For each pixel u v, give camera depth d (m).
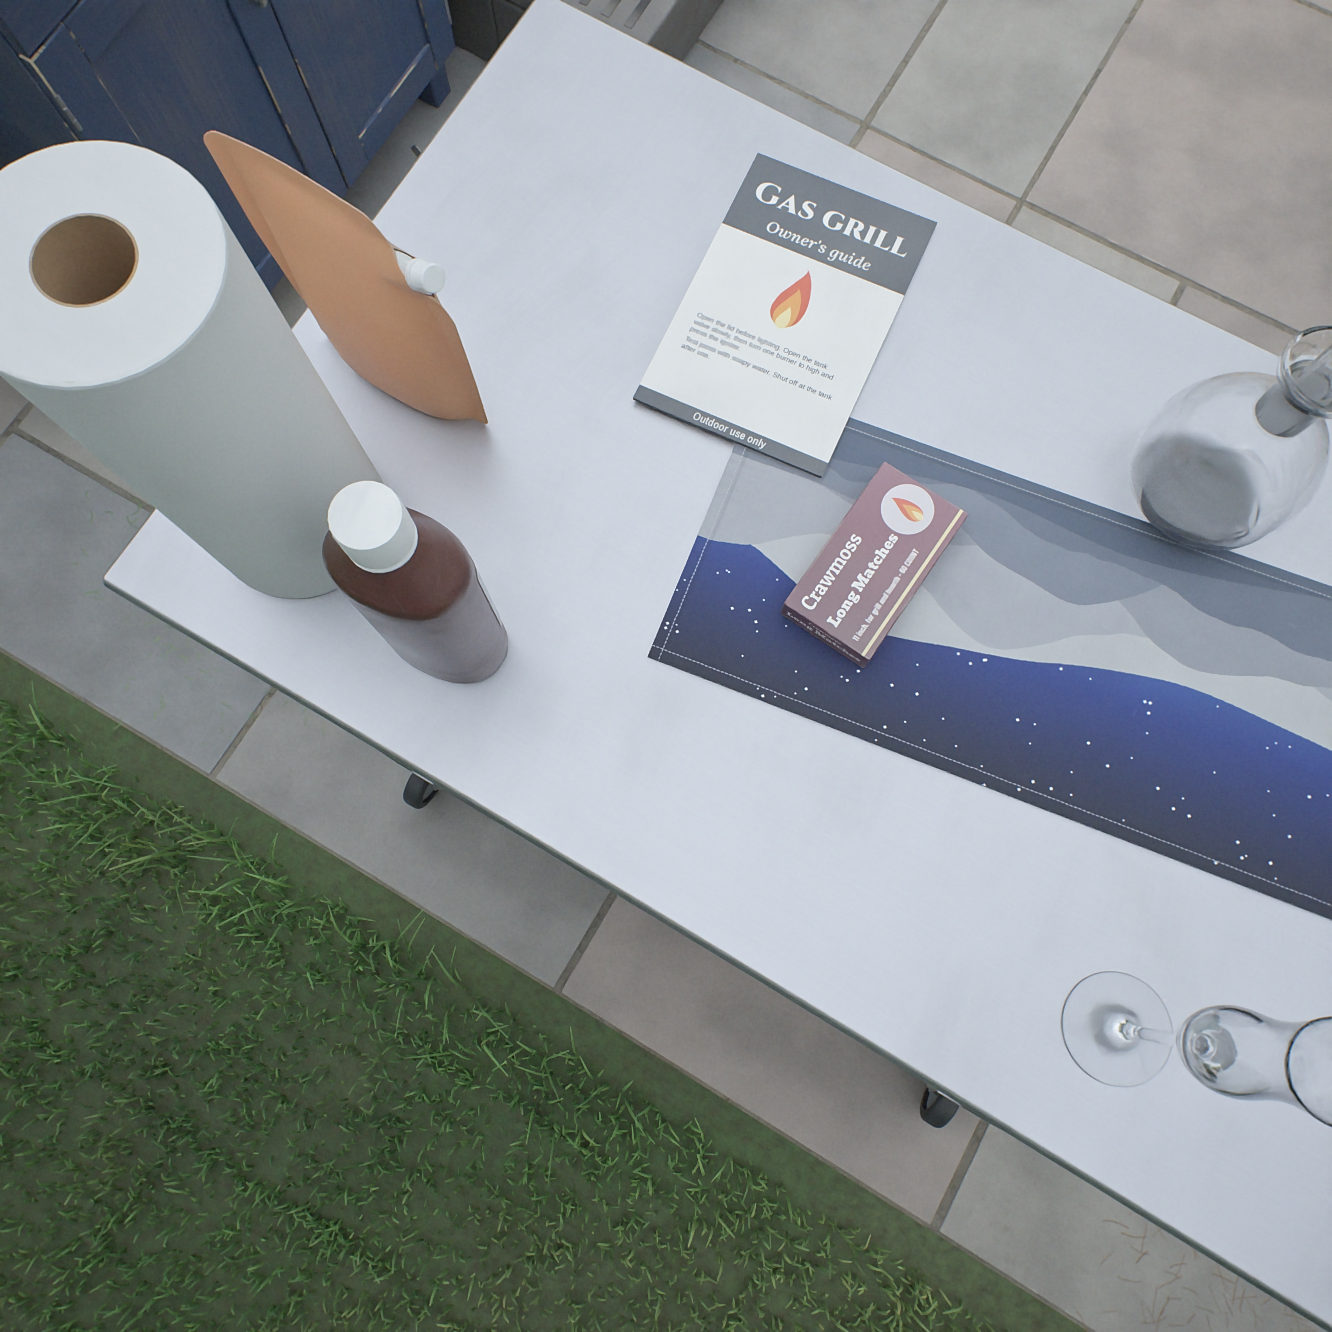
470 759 0.689
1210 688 0.700
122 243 0.479
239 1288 1.425
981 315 0.767
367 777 1.589
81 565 1.665
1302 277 1.794
